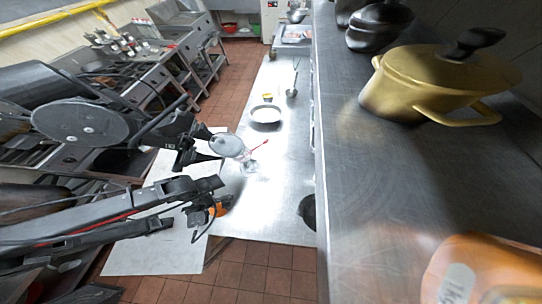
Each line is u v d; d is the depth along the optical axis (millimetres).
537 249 86
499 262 80
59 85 147
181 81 1593
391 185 144
